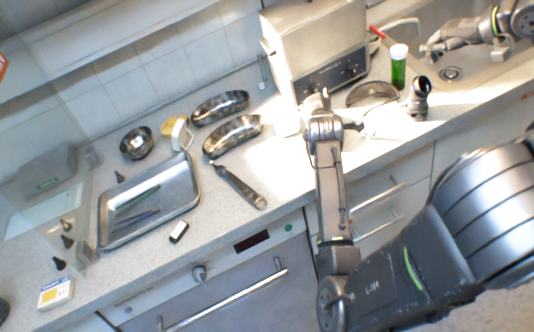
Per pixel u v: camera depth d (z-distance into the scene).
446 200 0.334
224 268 0.992
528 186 0.296
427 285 0.366
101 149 1.243
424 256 0.366
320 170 0.667
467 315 1.472
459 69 1.279
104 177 1.141
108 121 1.274
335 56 1.012
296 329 1.336
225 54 1.274
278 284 1.129
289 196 0.893
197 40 1.214
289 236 1.004
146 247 0.915
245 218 0.888
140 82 1.233
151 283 0.932
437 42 0.777
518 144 0.318
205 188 0.989
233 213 0.908
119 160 1.175
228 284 1.046
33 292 0.924
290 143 1.008
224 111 1.145
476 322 1.448
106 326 0.965
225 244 0.900
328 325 0.567
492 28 0.683
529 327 1.392
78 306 0.860
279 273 1.002
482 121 0.985
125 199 1.046
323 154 0.677
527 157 0.312
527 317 1.413
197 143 1.120
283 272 1.002
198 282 0.955
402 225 1.152
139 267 0.882
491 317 1.445
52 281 0.930
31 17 1.027
